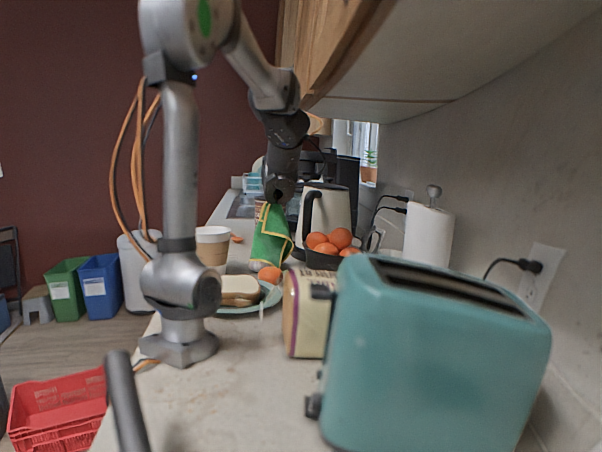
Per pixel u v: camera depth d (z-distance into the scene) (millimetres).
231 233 1154
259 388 536
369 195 1280
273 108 475
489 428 363
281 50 1493
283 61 1516
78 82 1914
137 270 2637
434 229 589
